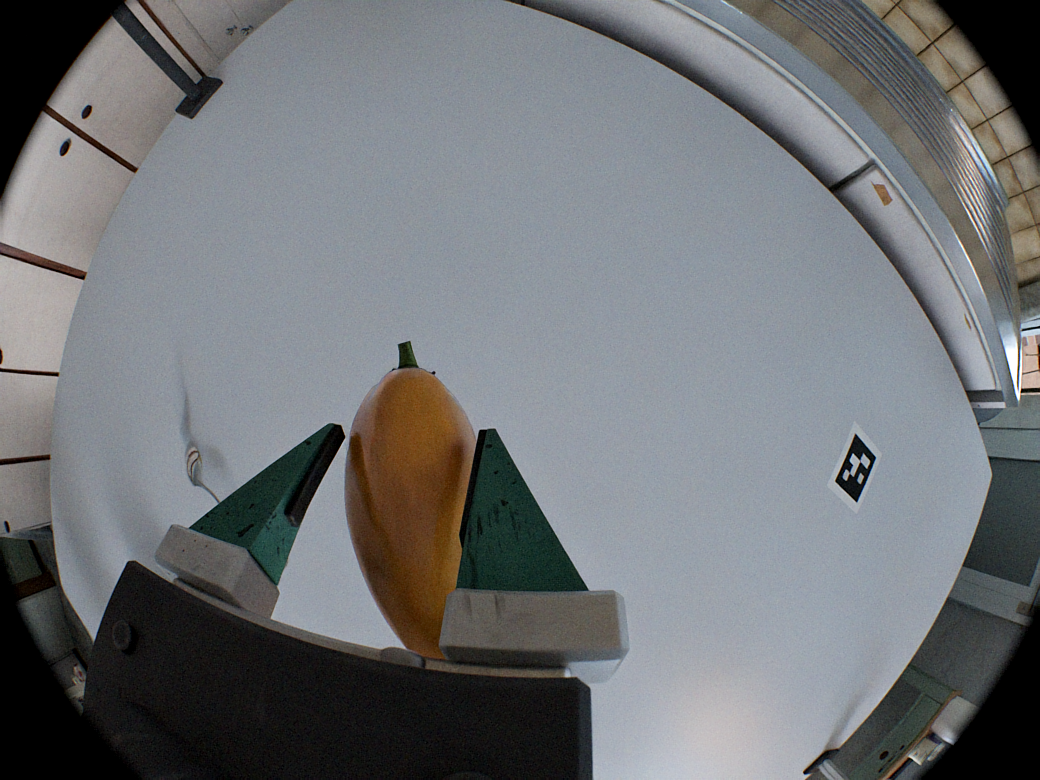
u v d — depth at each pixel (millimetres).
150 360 251
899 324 285
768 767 262
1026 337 713
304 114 265
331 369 260
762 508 271
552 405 266
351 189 265
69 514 229
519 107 273
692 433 270
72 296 689
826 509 274
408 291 264
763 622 268
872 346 282
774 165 283
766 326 275
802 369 276
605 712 259
